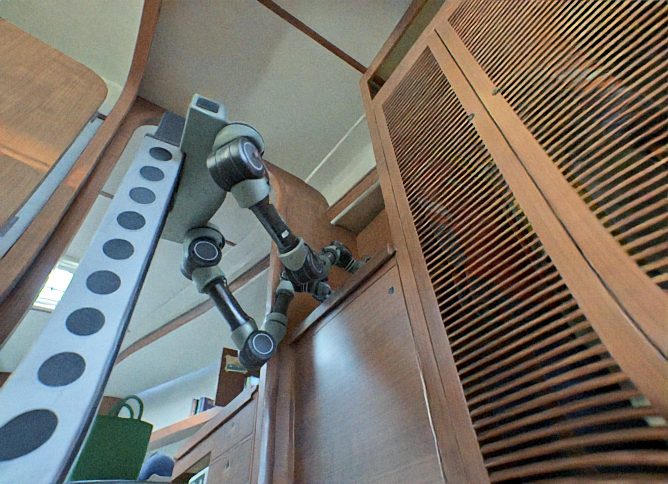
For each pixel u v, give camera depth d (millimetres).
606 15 829
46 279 1173
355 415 1034
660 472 607
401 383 927
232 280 2766
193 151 1142
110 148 1610
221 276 1307
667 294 560
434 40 1382
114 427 2224
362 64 1852
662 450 534
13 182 1229
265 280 2611
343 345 1200
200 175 1206
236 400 1669
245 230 2583
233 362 2731
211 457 1727
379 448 916
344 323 1239
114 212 908
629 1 797
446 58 1269
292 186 2202
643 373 551
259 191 1048
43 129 1405
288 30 1746
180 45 1777
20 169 1267
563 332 649
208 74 1872
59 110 1496
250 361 1211
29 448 594
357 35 1765
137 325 3297
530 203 790
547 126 825
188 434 2878
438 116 1188
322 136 2109
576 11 892
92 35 1746
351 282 1258
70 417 629
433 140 1179
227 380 2631
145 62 1716
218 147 1067
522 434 657
